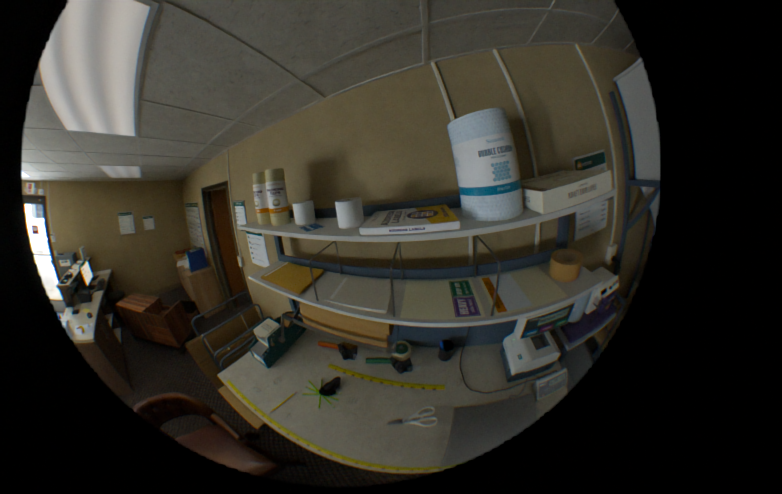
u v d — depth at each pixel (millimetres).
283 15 357
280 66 582
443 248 624
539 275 284
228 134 1145
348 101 865
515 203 286
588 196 146
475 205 359
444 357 406
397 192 737
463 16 359
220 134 1100
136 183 1834
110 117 381
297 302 931
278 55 519
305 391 354
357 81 791
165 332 715
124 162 958
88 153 469
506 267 406
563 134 354
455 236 332
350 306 487
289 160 1061
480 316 280
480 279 434
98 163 690
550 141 395
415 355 494
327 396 325
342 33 467
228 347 744
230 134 1155
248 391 299
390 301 481
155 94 454
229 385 300
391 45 544
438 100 649
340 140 884
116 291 733
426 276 561
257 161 1238
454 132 411
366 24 434
